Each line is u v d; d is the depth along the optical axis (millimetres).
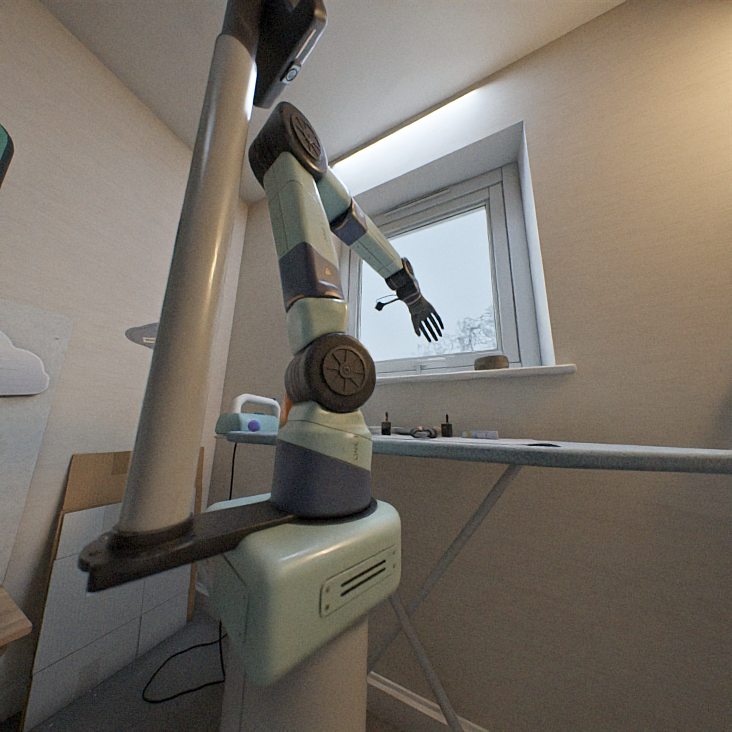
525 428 729
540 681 617
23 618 598
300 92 1075
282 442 314
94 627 829
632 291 678
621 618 576
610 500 621
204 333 246
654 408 616
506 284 974
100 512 894
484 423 779
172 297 236
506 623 666
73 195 908
